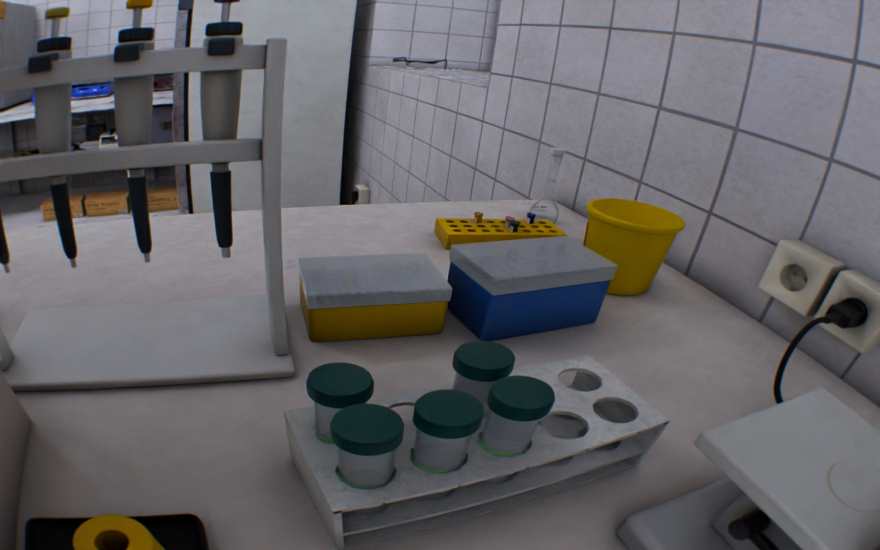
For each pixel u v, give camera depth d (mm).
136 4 283
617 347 534
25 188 3115
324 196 2309
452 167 1432
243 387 432
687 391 466
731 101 593
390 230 790
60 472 306
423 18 1949
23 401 368
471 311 535
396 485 276
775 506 203
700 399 454
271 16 1743
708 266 692
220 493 319
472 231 751
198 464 342
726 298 667
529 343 532
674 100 687
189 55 304
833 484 209
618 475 362
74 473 309
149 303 523
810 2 420
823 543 172
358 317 498
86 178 3260
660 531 278
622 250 605
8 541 224
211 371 431
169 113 2564
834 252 499
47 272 587
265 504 316
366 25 1998
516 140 1114
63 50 284
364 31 2031
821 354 526
